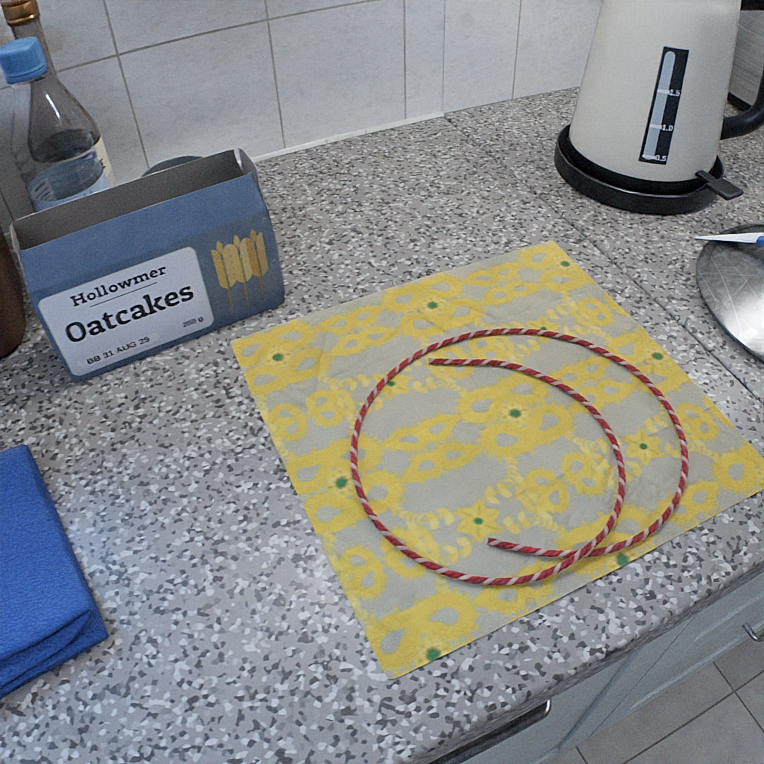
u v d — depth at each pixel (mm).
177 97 632
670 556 402
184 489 442
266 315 552
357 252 604
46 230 465
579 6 748
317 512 428
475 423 470
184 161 570
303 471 449
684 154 601
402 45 696
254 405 489
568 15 752
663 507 424
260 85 662
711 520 417
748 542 405
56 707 347
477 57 745
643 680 831
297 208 654
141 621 382
